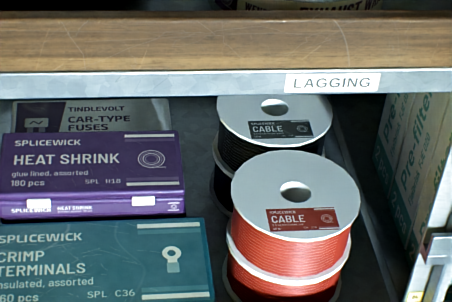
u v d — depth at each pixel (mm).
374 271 991
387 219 1056
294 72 682
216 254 993
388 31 668
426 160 944
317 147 991
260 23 649
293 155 939
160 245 944
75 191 952
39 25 627
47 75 655
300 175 916
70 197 952
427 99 937
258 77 680
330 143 1156
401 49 680
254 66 673
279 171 918
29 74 653
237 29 650
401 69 693
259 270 892
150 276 911
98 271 911
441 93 898
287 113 993
